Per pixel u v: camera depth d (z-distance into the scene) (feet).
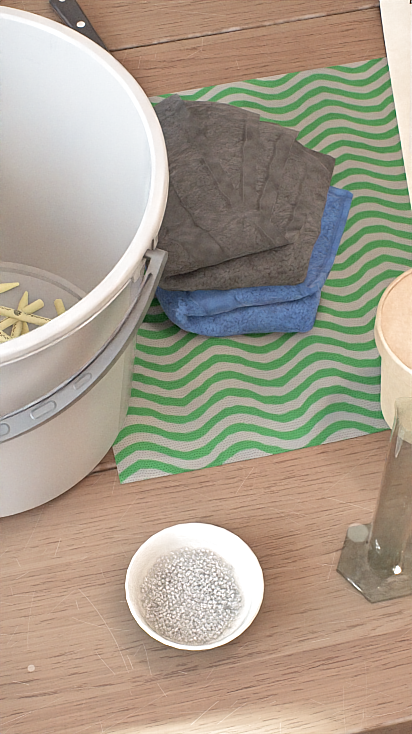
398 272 3.878
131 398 3.677
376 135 4.118
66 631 3.364
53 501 3.533
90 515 3.515
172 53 4.277
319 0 4.387
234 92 4.197
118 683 3.302
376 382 3.704
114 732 3.244
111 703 3.278
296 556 3.463
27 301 3.738
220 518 3.513
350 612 3.392
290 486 3.557
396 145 4.100
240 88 4.205
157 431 3.629
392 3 4.358
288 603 3.402
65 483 3.472
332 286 3.854
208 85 4.214
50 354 2.924
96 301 2.846
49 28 3.214
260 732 3.246
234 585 3.388
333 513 3.521
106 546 3.474
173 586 3.384
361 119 4.148
